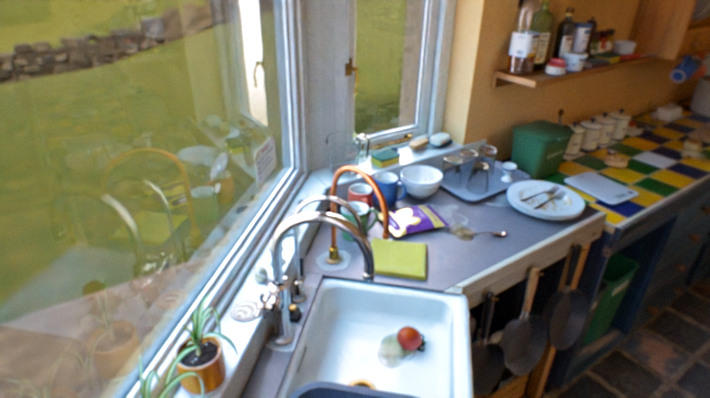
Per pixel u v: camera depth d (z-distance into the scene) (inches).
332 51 57.23
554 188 63.45
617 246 64.03
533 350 59.96
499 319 84.76
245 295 40.66
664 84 104.18
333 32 56.21
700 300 101.44
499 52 67.87
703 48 86.53
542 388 78.12
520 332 58.99
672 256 82.94
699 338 91.53
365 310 48.81
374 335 47.04
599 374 83.49
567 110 85.22
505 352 55.61
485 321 50.55
